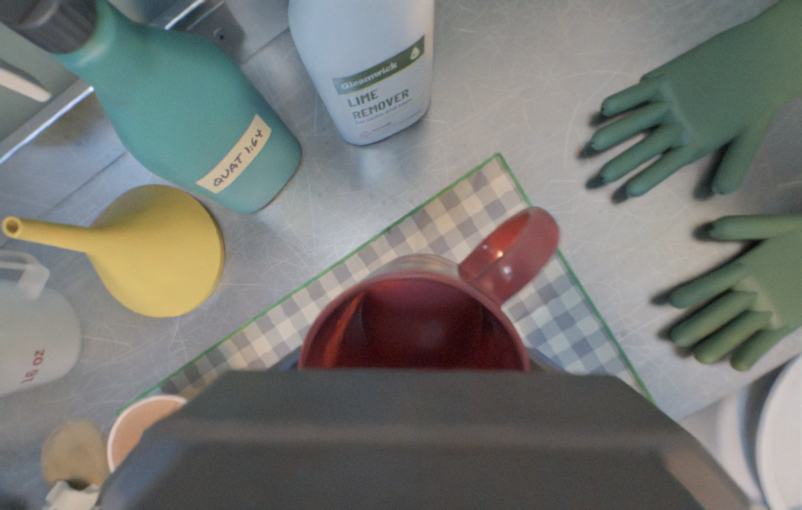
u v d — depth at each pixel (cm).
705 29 31.7
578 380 7.1
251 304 36.2
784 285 31.0
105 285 35.5
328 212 35.0
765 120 30.1
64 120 29.3
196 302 35.4
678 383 34.3
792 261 30.8
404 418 5.8
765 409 43.1
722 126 30.5
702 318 32.1
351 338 18.5
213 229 34.7
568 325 34.4
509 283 11.4
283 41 33.9
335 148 34.4
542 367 11.1
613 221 33.5
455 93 33.4
